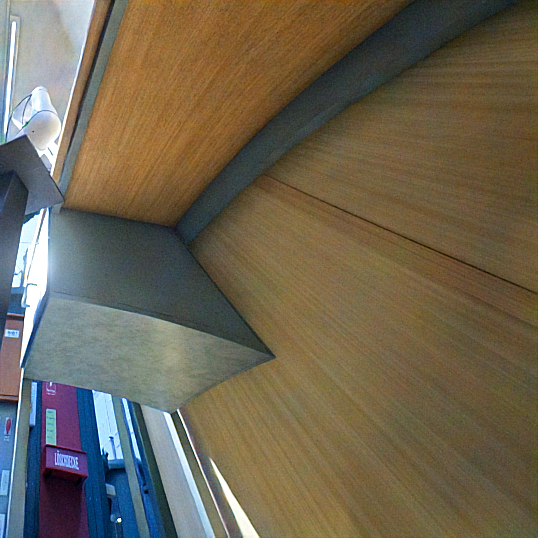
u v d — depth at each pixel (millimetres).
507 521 401
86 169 664
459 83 428
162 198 716
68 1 1579
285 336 538
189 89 521
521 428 386
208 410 695
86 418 3216
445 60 442
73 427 3124
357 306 462
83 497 2851
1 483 2489
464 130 415
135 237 698
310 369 511
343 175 484
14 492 606
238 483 643
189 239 729
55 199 603
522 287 379
